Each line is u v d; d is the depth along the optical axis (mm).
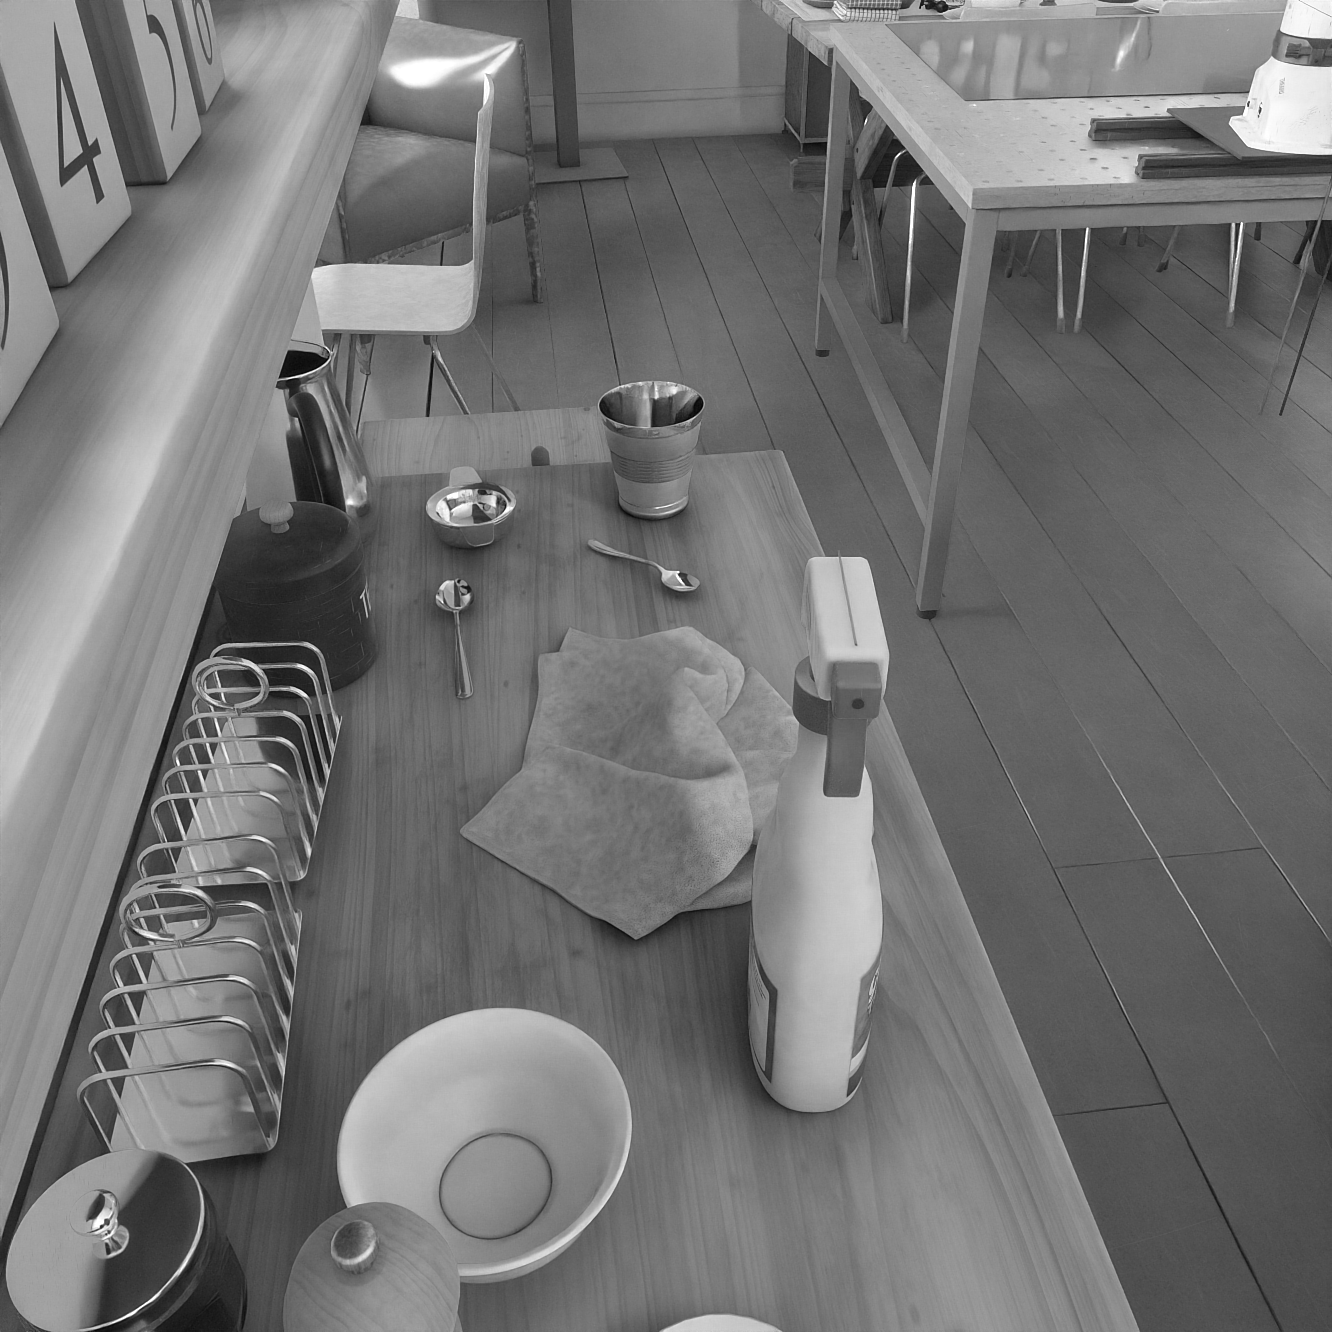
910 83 2405
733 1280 520
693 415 1005
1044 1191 549
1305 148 1852
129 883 704
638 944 664
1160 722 2120
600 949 661
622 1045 613
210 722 817
